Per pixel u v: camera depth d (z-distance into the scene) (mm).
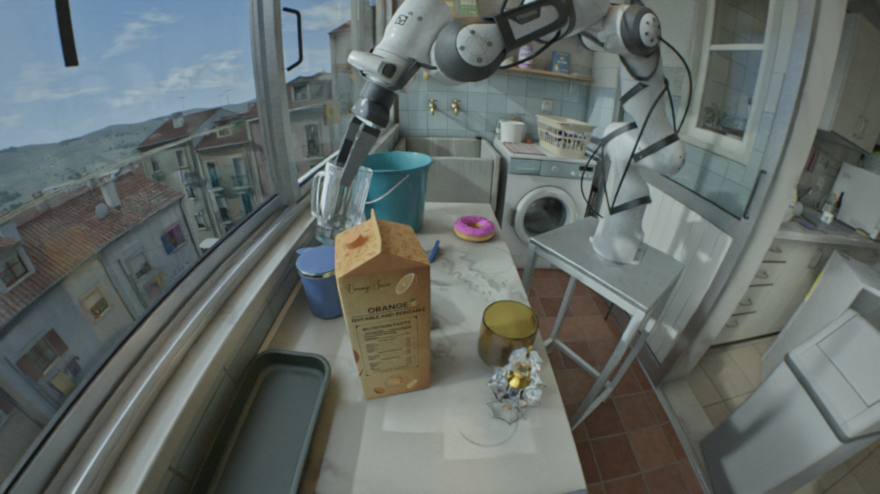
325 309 479
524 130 2147
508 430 322
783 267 933
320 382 378
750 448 598
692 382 1170
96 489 130
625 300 647
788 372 538
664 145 554
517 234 1954
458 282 588
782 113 511
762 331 1194
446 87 2004
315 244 678
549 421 327
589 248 841
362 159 471
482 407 353
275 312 486
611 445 981
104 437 169
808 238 791
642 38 391
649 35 383
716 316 954
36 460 102
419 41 407
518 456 291
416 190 697
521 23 354
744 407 692
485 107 2071
